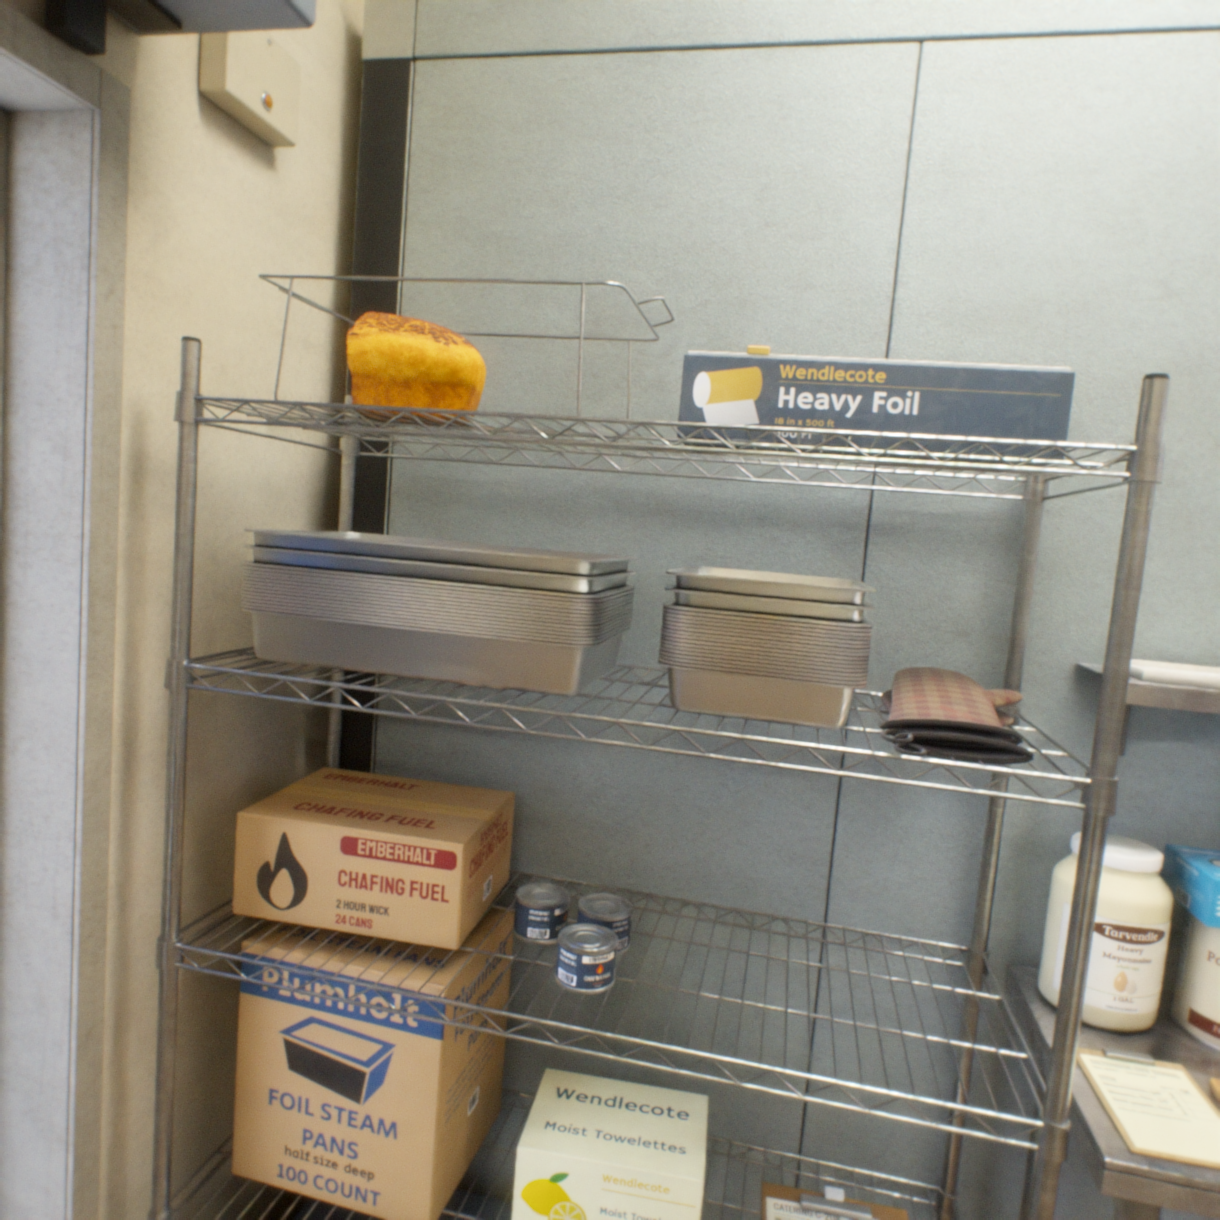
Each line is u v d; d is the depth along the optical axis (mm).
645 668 1476
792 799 1473
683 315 1453
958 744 995
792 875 1482
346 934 1353
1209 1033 1195
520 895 1324
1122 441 1324
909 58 1349
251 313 1391
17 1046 1189
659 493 1484
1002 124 1328
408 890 1254
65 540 1112
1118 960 1195
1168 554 1322
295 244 1487
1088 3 1289
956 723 993
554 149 1480
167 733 1181
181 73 1194
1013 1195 1441
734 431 1144
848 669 1039
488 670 1158
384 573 1173
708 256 1437
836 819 1463
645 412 1479
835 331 1403
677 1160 1240
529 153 1489
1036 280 1334
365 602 1166
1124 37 1284
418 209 1540
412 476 1579
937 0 1332
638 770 1528
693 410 1152
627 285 1470
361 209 1563
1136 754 1352
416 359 1123
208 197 1269
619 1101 1358
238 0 1007
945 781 1417
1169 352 1302
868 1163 1490
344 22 1565
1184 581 1320
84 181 1067
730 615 1069
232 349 1355
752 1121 1529
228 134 1297
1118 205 1302
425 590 1147
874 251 1381
